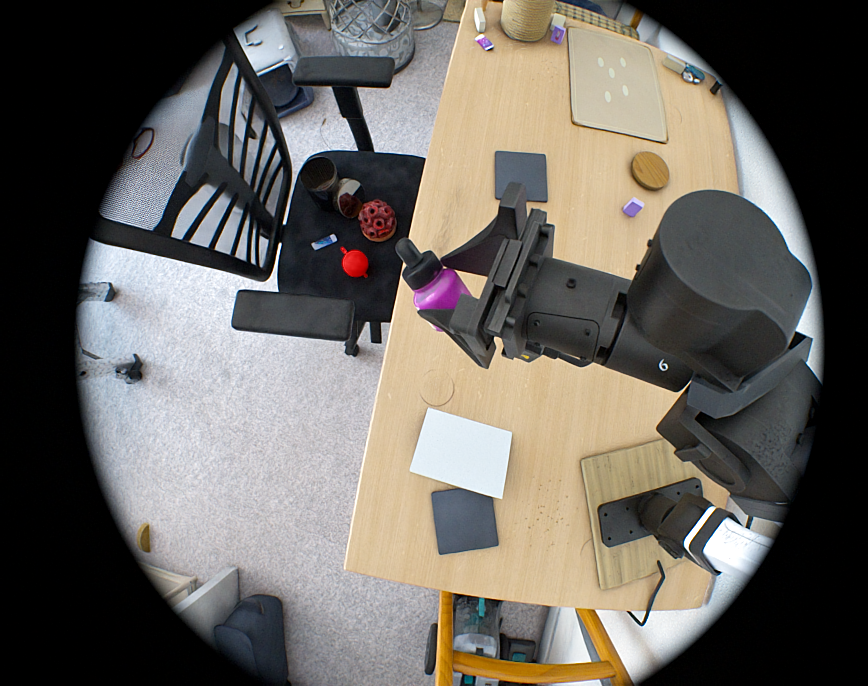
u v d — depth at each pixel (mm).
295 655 1137
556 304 195
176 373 1270
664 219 126
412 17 1504
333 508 1222
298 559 1192
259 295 625
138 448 1224
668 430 182
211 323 1300
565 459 541
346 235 875
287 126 1425
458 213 591
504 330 190
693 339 136
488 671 535
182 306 1306
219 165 622
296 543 1200
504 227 217
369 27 1215
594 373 560
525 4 560
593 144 618
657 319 143
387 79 700
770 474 136
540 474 537
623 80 640
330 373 1287
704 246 118
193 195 567
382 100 1452
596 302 188
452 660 543
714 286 112
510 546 521
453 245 583
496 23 656
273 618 1038
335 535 1209
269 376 1279
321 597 1175
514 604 1190
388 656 1151
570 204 599
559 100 630
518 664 566
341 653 1146
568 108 628
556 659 1034
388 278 862
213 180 612
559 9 971
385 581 1191
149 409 1247
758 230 115
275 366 1285
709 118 641
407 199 893
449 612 662
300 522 1211
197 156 564
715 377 141
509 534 523
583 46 649
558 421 548
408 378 552
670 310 132
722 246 116
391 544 517
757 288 108
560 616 1105
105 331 1283
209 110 564
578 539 524
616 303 194
